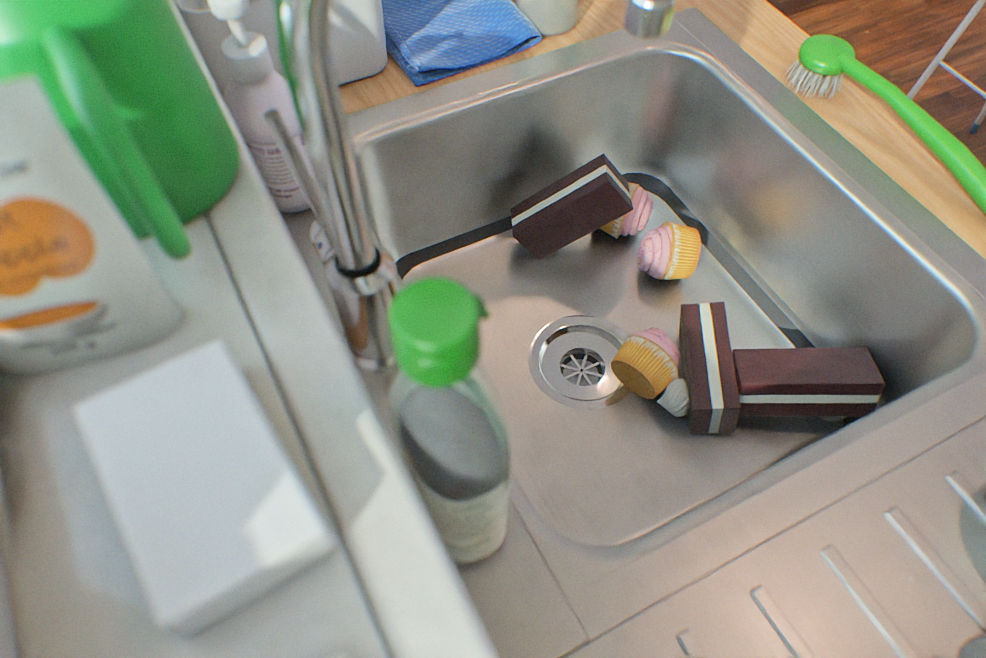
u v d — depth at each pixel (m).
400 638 0.242
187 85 0.308
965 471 0.455
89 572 0.252
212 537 0.234
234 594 0.231
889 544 0.428
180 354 0.301
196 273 0.325
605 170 0.673
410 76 0.655
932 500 0.443
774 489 0.443
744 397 0.619
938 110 2.052
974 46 2.223
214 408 0.260
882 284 0.592
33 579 0.250
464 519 0.337
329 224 0.380
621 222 0.736
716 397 0.609
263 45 0.468
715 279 0.748
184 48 0.305
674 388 0.632
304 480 0.272
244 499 0.241
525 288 0.737
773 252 0.694
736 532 0.427
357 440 0.281
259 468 0.247
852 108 0.650
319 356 0.302
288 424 0.285
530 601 0.403
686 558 0.418
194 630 0.235
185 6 0.605
